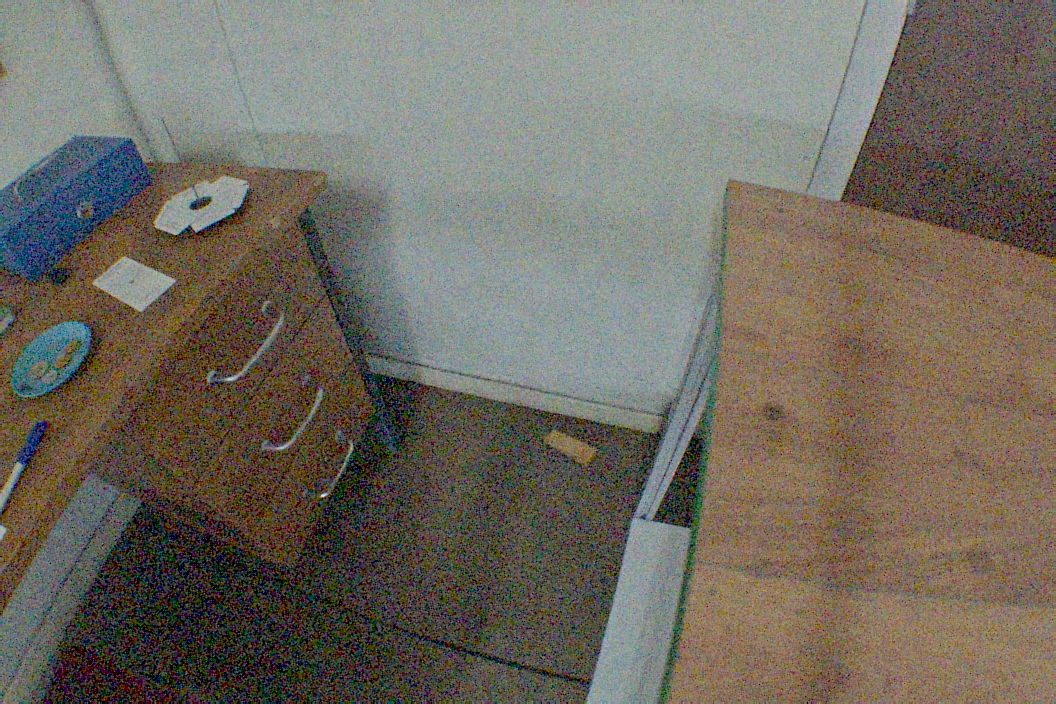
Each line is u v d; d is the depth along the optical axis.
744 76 0.616
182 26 0.745
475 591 1.025
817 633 0.197
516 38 0.661
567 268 0.960
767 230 0.385
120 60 0.824
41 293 0.561
